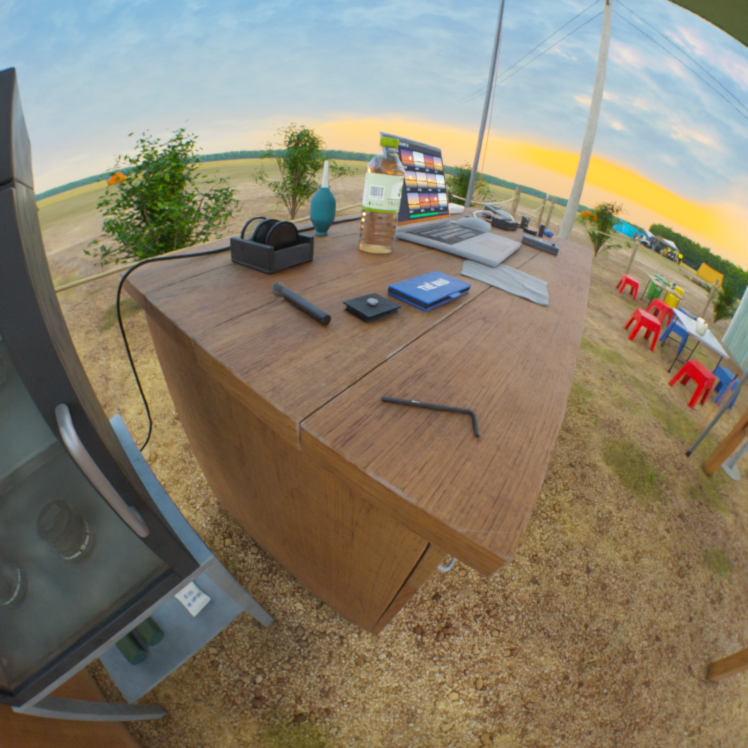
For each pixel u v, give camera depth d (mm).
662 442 1417
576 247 1186
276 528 569
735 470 1245
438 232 727
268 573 789
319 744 427
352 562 404
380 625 538
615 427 1478
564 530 989
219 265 458
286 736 430
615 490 1141
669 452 1354
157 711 361
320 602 748
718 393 2057
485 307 434
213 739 371
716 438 1500
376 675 600
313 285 421
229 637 615
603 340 2361
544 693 539
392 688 574
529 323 417
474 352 333
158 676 383
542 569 869
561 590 805
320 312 334
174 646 453
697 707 314
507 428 248
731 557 783
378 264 521
